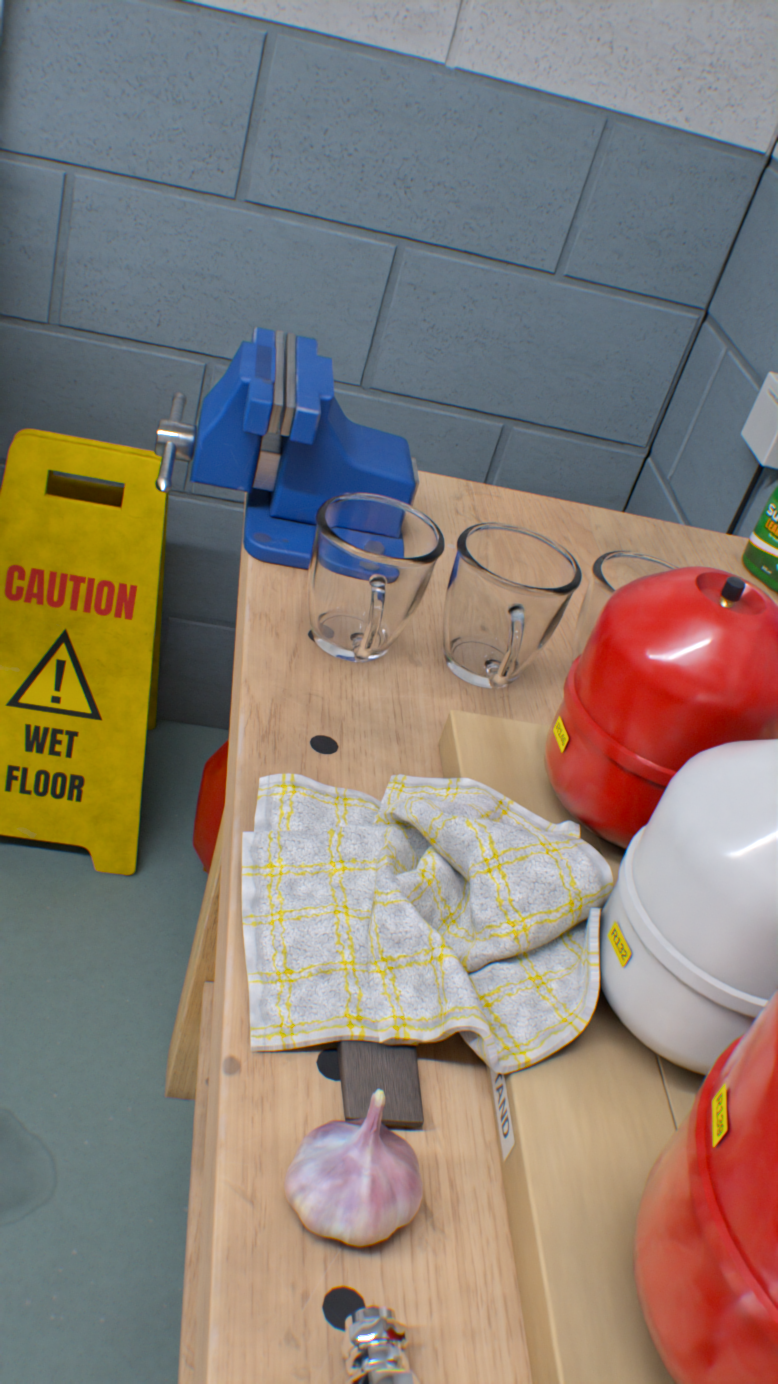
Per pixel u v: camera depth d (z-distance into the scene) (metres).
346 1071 0.562
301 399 0.868
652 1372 0.460
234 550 1.905
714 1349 0.398
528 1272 0.499
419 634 0.894
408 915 0.589
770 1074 0.382
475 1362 0.478
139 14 1.424
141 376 1.717
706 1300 0.400
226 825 0.733
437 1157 0.550
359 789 0.740
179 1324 1.307
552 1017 0.581
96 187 1.550
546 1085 0.560
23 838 1.816
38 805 1.743
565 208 1.601
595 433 1.813
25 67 1.453
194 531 1.880
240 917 0.636
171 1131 1.494
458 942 0.629
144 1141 1.474
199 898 1.810
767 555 1.092
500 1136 0.559
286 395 0.869
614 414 1.795
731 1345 0.390
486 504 1.092
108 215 1.573
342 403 1.761
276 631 0.851
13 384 1.712
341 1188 0.484
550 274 1.661
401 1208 0.492
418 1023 0.578
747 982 0.515
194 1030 1.445
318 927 0.615
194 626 1.990
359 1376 0.436
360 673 0.836
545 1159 0.528
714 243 1.641
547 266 1.650
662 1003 0.544
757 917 0.497
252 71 1.473
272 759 0.742
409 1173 0.498
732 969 0.515
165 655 2.023
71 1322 1.279
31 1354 1.241
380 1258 0.504
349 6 1.433
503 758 0.750
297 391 0.879
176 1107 1.522
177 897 1.801
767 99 1.524
